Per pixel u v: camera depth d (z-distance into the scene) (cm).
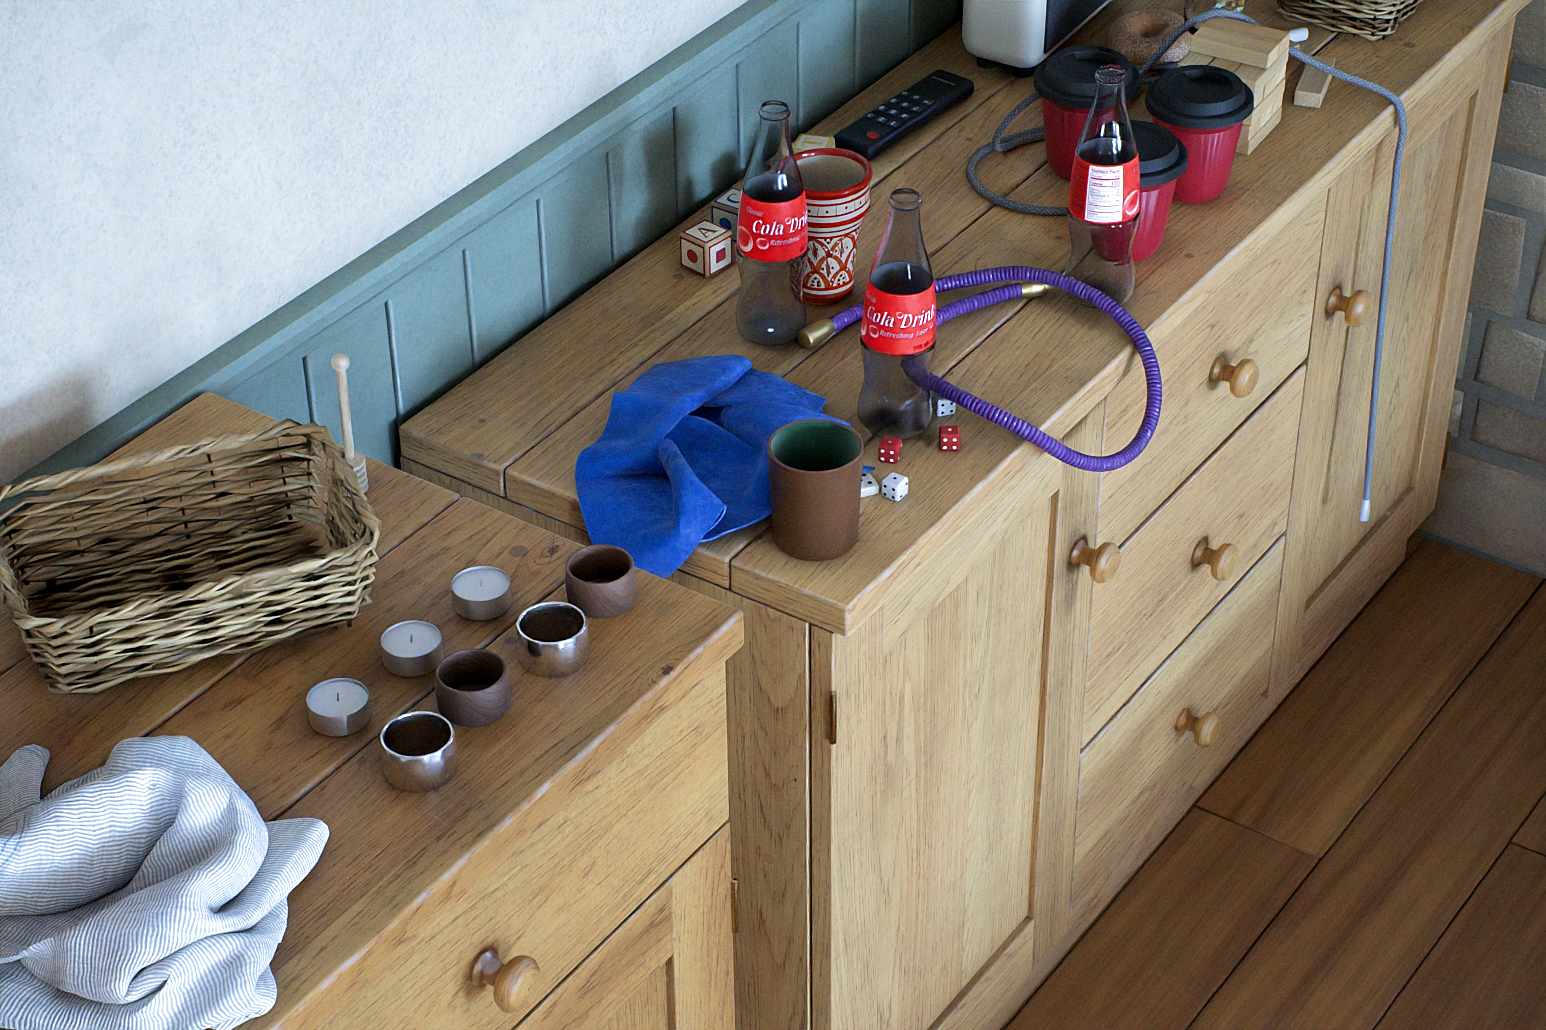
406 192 229.5
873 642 225.3
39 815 165.6
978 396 238.3
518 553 196.9
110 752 181.0
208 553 197.3
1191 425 265.7
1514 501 337.9
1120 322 244.5
